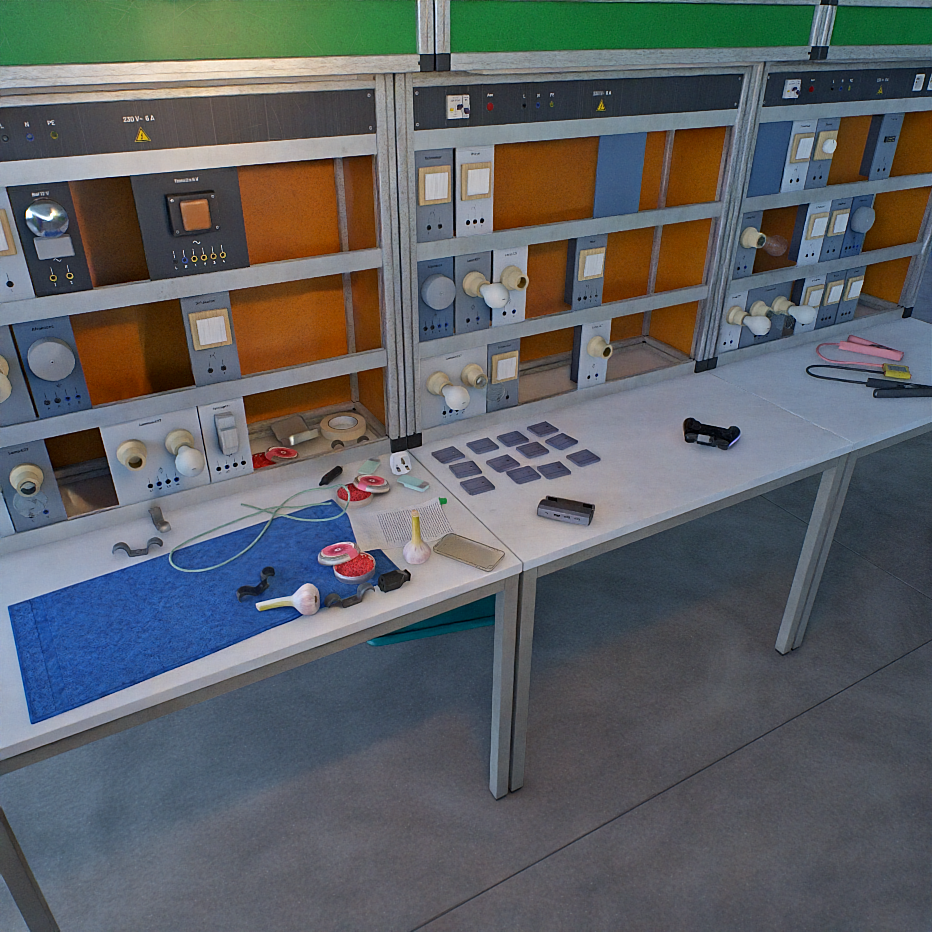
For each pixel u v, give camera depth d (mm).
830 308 2667
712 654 2435
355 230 1886
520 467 1942
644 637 2500
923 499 3209
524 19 1482
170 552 1620
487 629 2530
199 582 1543
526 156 2106
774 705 2257
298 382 1785
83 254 1454
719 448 2023
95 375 1803
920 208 2751
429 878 1803
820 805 1972
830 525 2201
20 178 1345
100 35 1165
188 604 1486
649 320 2588
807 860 1843
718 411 2216
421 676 2351
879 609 2619
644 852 1861
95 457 1888
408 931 1699
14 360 1476
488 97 1703
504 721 1837
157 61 1208
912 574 2782
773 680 2341
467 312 1938
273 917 1723
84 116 1350
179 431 1691
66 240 1405
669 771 2060
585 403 2257
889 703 2263
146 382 1869
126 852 1853
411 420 1979
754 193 2245
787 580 2751
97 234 1674
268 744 2130
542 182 2167
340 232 1932
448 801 1980
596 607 2624
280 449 1963
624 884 1792
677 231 2385
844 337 2722
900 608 2623
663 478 1900
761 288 2445
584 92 1815
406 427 1989
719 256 2263
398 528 1713
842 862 1838
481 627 2538
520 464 1955
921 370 2477
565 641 2483
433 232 1794
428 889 1781
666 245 2440
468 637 2497
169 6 1192
